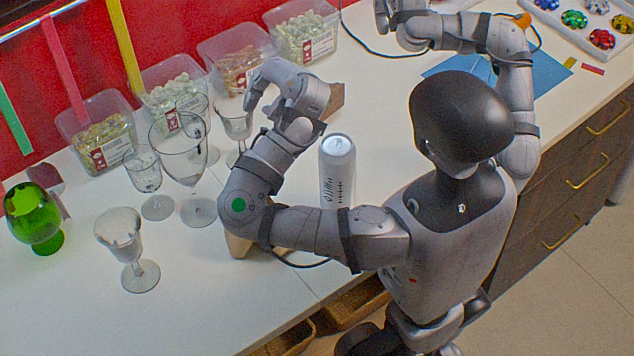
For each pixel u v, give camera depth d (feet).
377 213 3.040
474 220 2.995
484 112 2.565
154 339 3.603
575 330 6.261
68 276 3.930
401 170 4.238
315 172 4.297
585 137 4.925
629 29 4.967
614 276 6.606
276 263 3.870
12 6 2.916
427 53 4.965
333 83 4.516
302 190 4.210
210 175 4.363
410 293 3.265
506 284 6.126
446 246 2.989
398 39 3.321
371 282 6.349
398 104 4.632
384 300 6.023
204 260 3.929
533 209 5.177
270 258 3.896
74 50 4.204
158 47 4.595
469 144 2.571
